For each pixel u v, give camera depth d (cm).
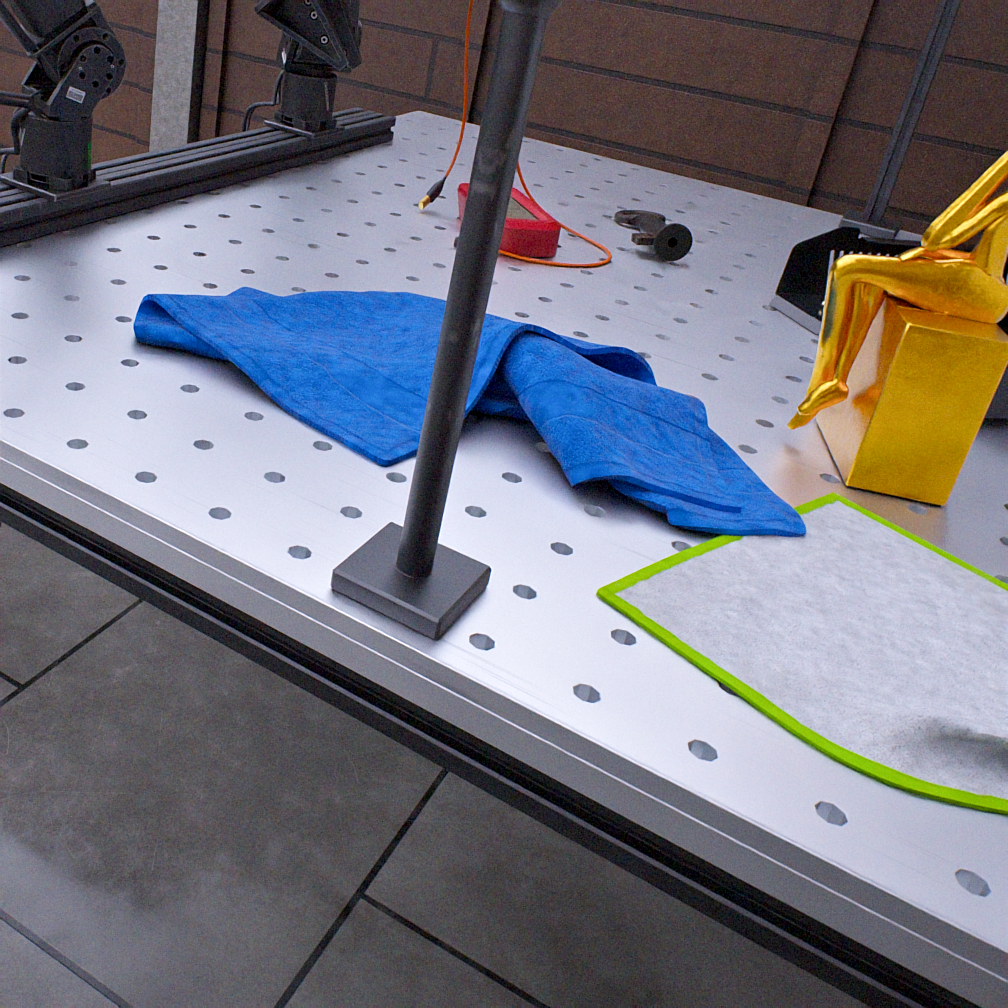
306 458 65.7
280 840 151.1
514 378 71.7
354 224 108.8
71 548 64.6
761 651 53.8
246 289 88.2
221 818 153.3
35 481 63.0
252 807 155.7
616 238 115.4
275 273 93.6
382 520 60.6
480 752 53.1
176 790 156.7
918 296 68.1
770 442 75.6
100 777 157.2
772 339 93.8
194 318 77.3
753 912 46.8
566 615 54.8
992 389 66.4
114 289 85.9
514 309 92.8
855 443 70.6
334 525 59.5
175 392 71.4
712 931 146.8
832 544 63.9
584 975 138.5
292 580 54.6
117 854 145.9
